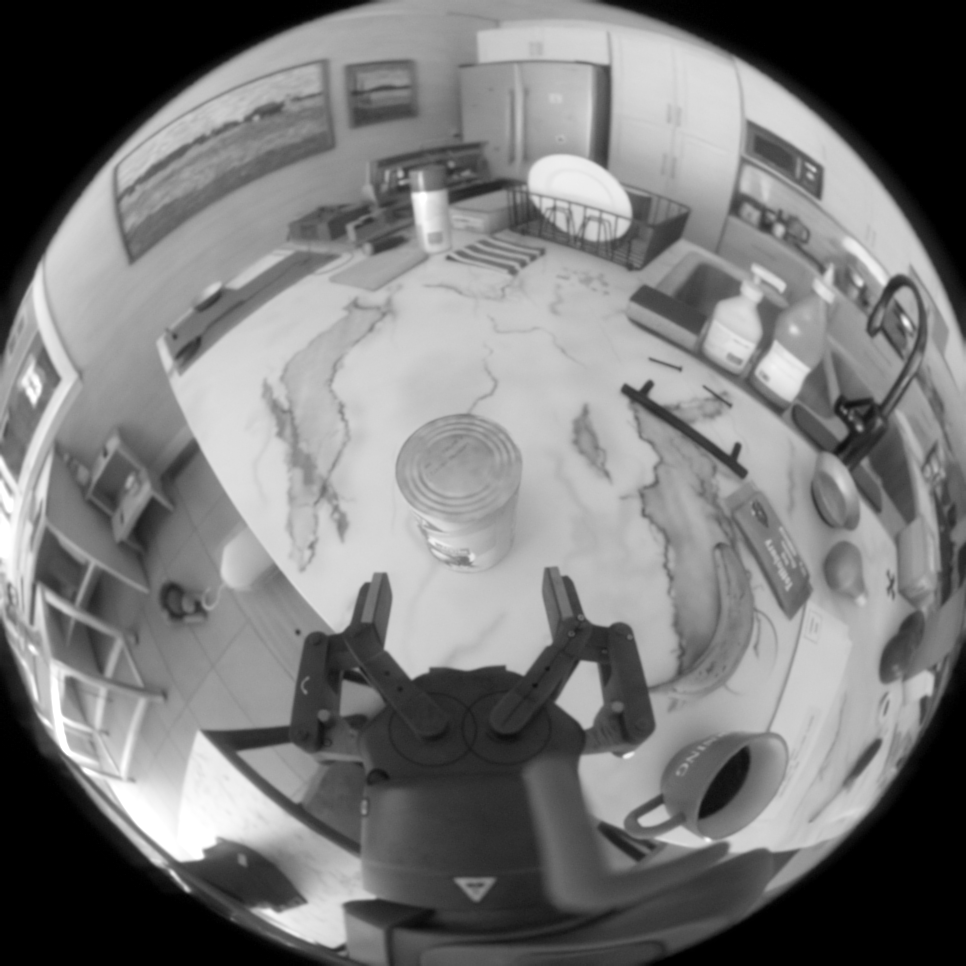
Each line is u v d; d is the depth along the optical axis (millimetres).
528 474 326
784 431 351
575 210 514
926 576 133
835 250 883
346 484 326
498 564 286
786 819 106
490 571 283
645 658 242
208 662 1010
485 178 852
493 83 935
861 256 678
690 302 712
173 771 665
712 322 368
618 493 314
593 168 376
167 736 771
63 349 458
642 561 282
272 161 916
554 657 128
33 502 398
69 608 516
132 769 518
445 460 214
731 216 1098
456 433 224
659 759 196
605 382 383
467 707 115
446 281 507
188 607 1032
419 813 61
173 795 565
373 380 394
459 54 812
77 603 734
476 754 97
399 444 347
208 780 253
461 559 252
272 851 204
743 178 1060
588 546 291
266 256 710
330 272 569
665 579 272
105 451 938
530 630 259
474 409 365
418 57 720
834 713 166
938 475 248
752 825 124
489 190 765
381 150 1361
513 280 502
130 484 1075
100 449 987
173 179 490
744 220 1115
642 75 544
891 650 149
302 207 1321
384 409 370
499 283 498
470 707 115
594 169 377
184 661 993
